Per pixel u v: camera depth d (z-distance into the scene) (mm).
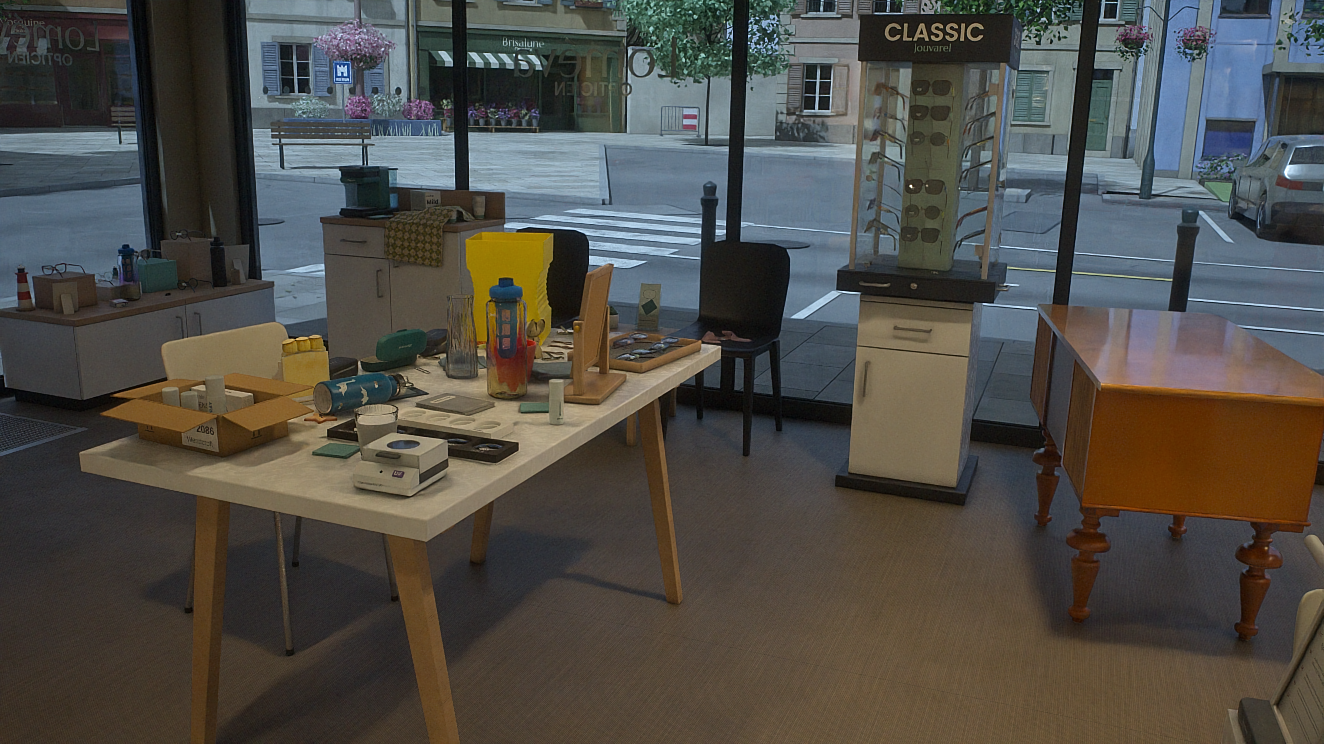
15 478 3966
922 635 2934
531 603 3074
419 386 2535
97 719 2420
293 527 3581
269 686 2588
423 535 1719
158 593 3064
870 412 4037
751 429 4844
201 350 2884
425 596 1952
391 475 1810
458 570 3282
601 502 3889
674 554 3073
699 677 2689
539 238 3139
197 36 5835
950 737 2445
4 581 3105
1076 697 2625
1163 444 2695
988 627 2988
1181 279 6141
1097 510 2770
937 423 3949
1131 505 2747
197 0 5783
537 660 2753
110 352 4898
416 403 2362
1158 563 3448
